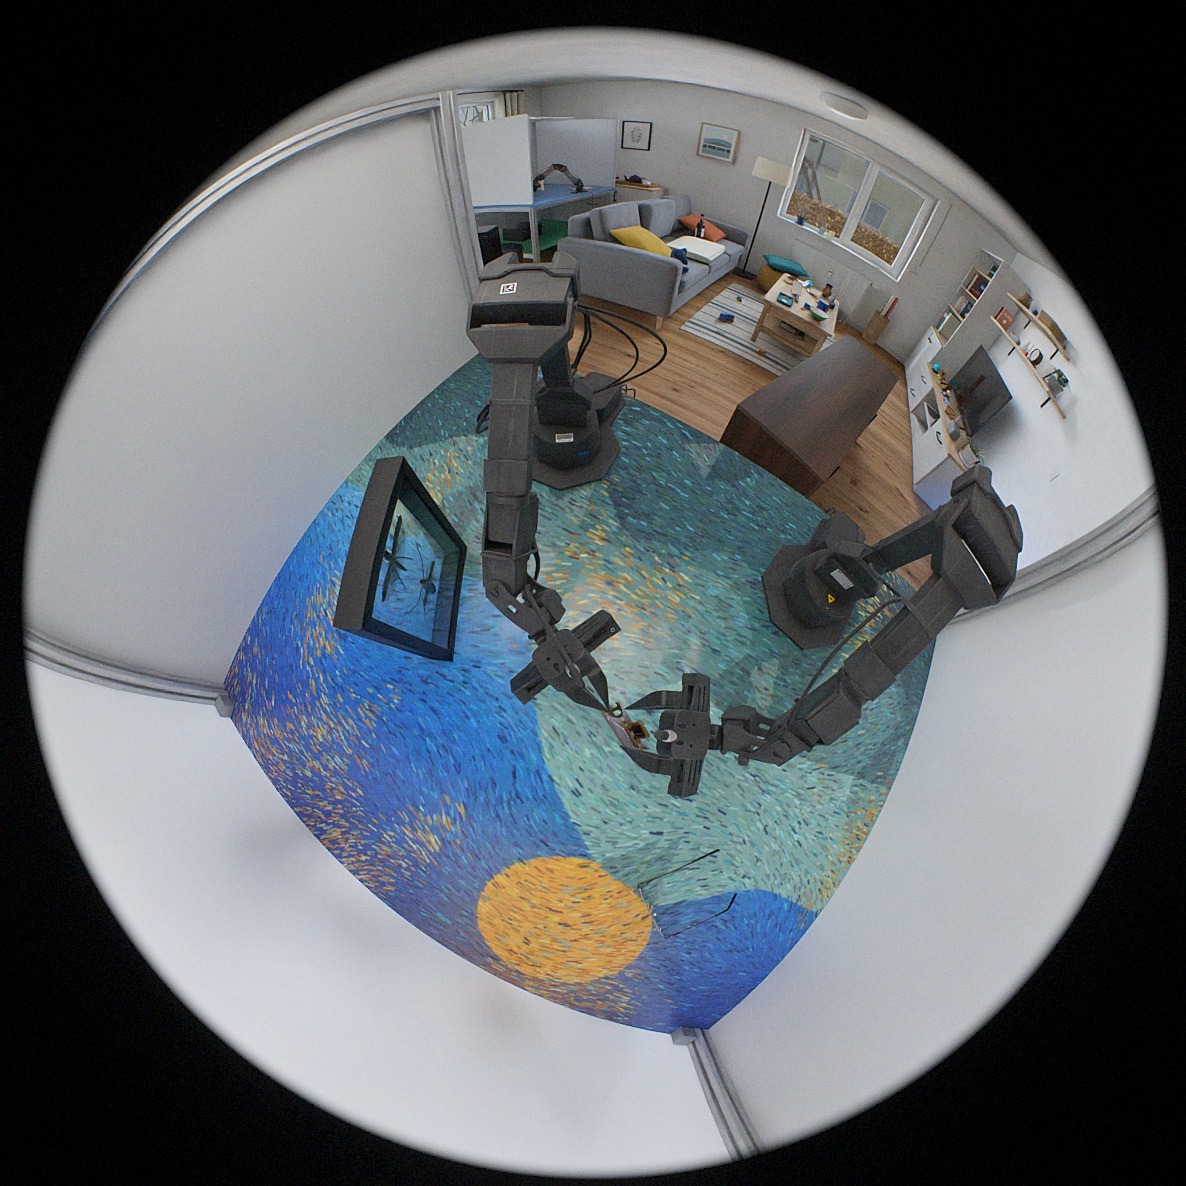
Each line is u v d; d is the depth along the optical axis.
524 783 0.507
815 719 0.272
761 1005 0.315
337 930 0.282
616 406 0.698
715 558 0.616
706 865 0.470
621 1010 0.367
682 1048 0.286
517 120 0.689
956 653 0.493
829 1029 0.154
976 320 0.923
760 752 0.326
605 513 0.634
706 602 0.593
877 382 1.250
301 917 0.250
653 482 0.655
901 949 0.198
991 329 0.849
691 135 1.104
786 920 0.427
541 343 0.262
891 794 0.484
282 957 0.152
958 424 1.307
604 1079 0.180
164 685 0.310
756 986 0.374
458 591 0.576
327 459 0.575
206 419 0.265
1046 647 0.235
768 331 1.900
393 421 0.682
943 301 1.290
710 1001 0.368
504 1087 0.121
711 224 1.896
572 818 0.494
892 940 0.229
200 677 0.436
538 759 0.519
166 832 0.137
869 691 0.265
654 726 0.537
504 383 0.286
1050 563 0.243
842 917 0.367
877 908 0.314
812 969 0.314
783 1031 0.216
